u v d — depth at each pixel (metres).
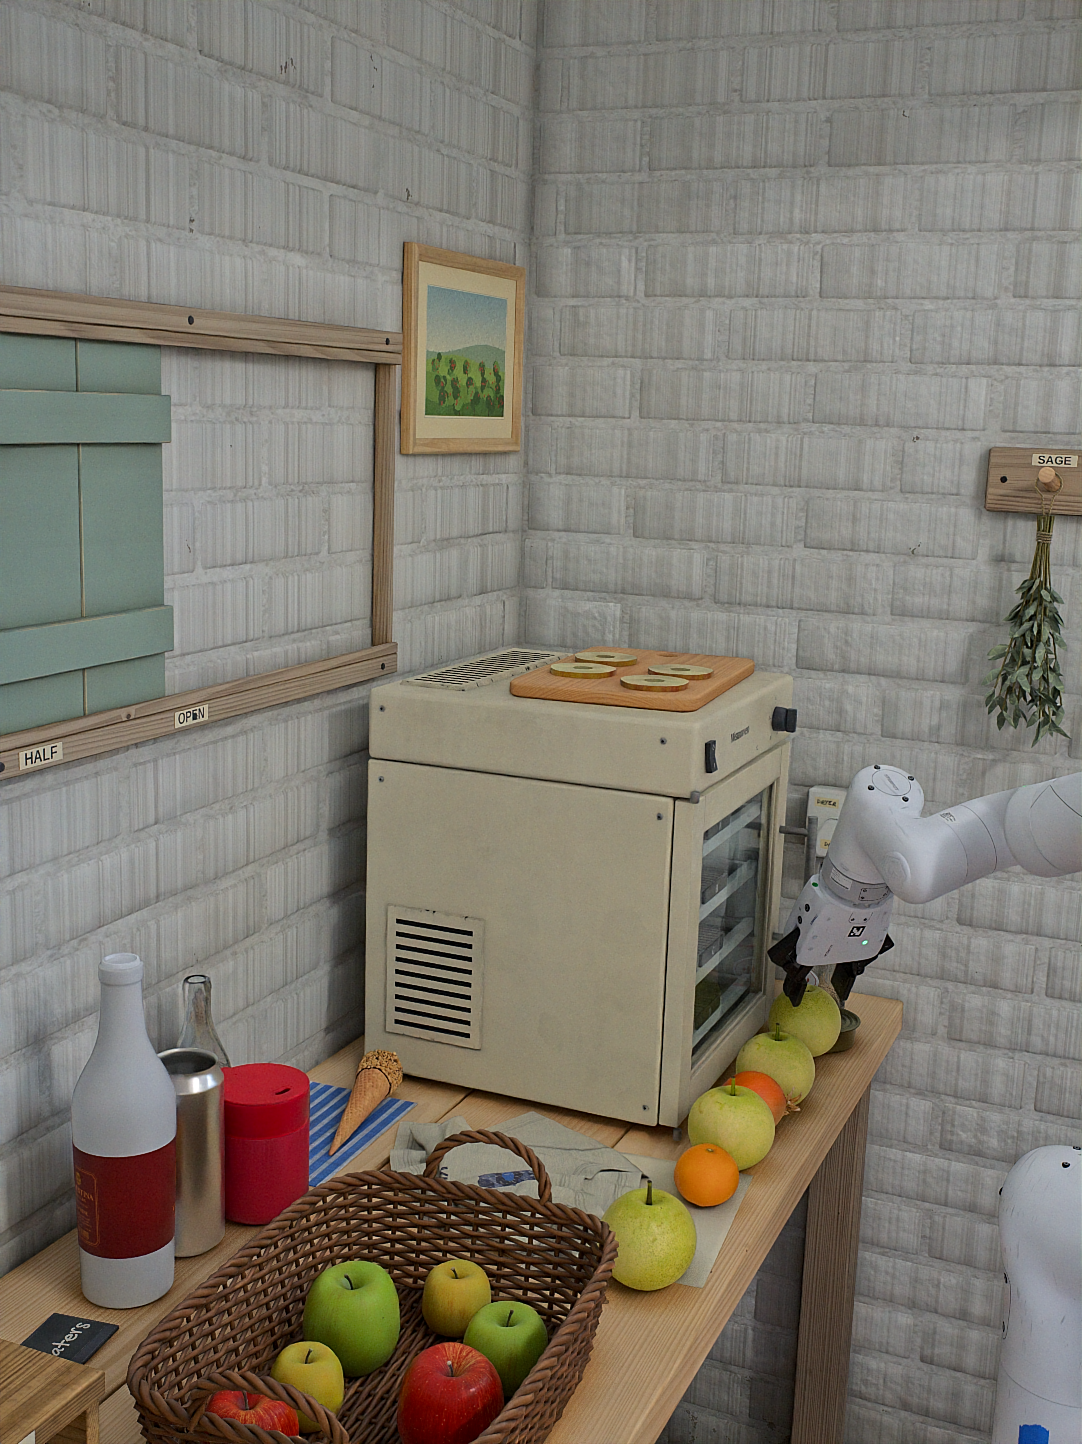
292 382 1.607
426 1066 1.728
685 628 2.092
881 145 1.895
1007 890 1.984
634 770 1.576
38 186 1.250
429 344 1.843
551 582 2.157
